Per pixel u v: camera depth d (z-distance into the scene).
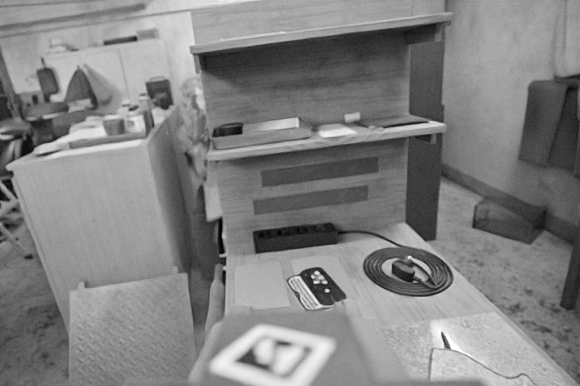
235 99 0.820
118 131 1.581
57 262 1.528
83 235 1.501
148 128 1.611
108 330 1.473
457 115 2.960
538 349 0.511
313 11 0.760
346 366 0.055
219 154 0.691
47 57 4.227
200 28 0.767
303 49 0.786
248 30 0.771
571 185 1.973
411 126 0.702
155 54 4.246
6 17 4.437
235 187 0.893
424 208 2.039
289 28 0.771
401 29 0.711
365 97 0.825
